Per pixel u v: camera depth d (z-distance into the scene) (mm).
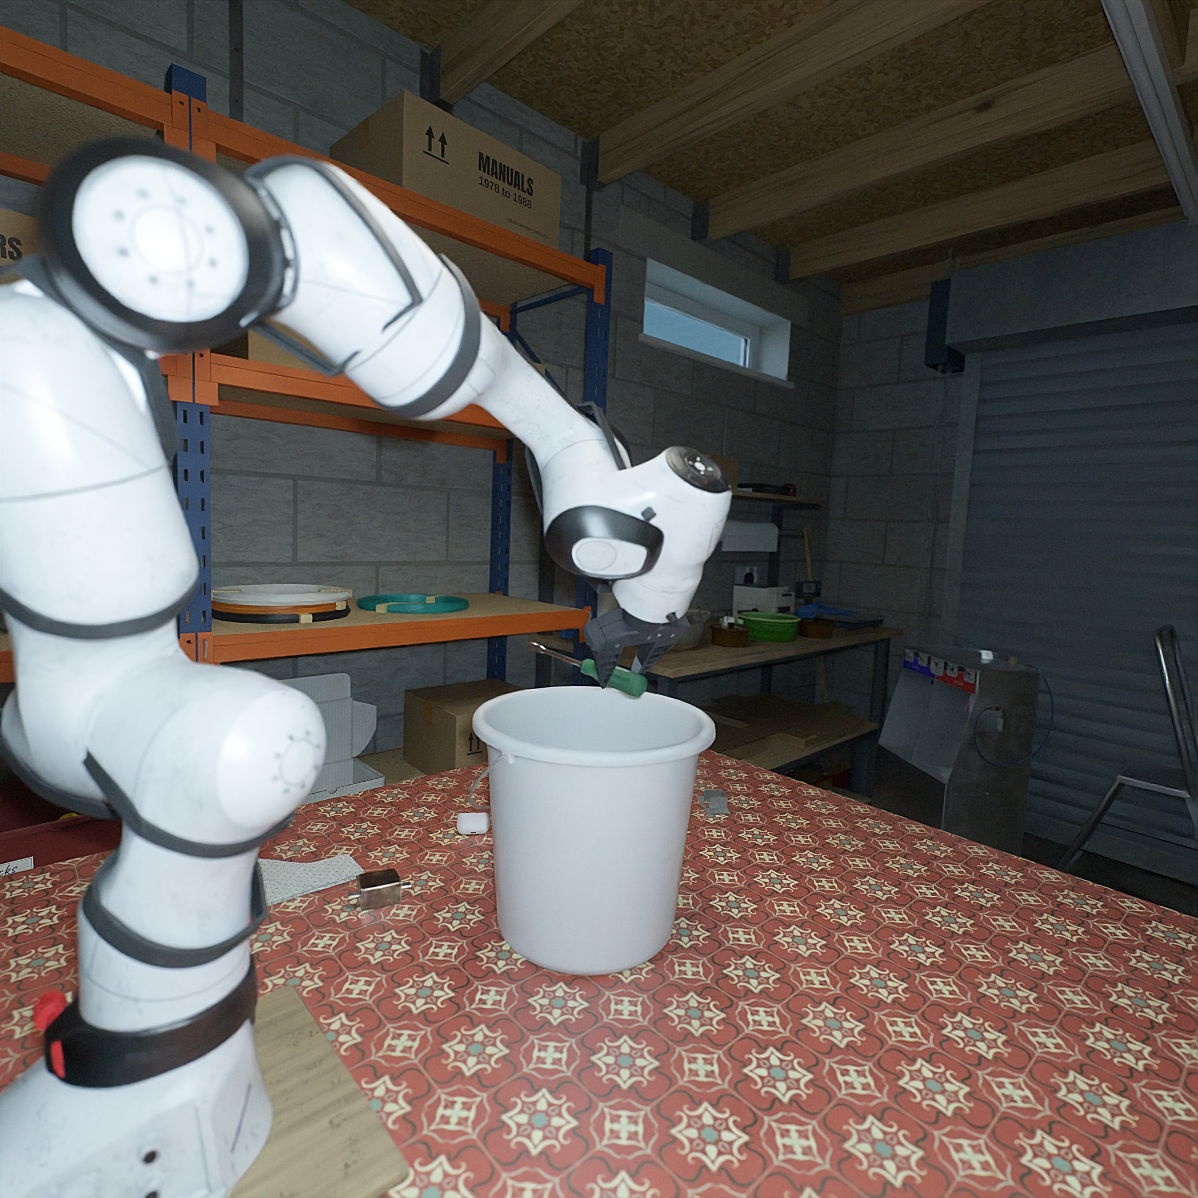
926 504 3104
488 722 852
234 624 1368
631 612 729
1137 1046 705
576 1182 533
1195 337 2523
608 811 731
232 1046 517
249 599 1386
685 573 687
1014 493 2960
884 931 891
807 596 3000
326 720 1641
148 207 333
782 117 2112
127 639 478
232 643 1256
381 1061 642
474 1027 691
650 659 842
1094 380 2741
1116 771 2731
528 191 1636
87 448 392
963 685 2384
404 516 1969
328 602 1470
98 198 327
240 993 519
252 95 1599
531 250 1621
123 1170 462
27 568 396
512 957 804
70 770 465
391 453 1921
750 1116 600
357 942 819
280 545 1741
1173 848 2610
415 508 1990
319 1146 542
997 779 2361
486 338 522
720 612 3070
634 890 760
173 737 434
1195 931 923
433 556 2046
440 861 1022
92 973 470
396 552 1963
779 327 3262
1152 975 824
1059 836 2880
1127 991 792
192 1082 486
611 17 1728
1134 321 2523
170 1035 476
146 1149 459
